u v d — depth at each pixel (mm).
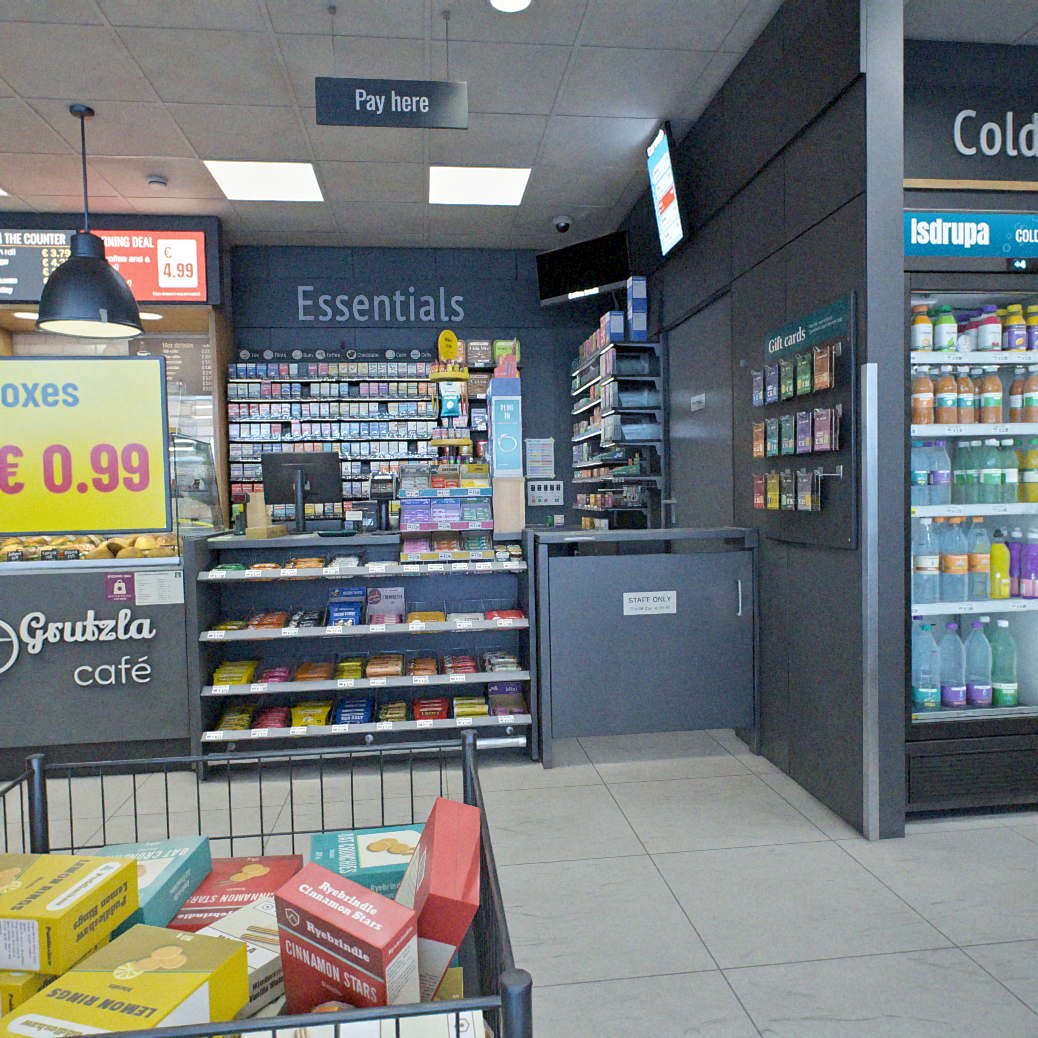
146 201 4828
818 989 1793
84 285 3535
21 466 752
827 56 2622
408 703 3627
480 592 3646
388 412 5879
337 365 5465
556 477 6030
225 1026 518
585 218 5306
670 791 2977
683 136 4095
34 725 3205
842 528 2613
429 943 746
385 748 1082
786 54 2908
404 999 705
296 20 3020
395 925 684
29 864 806
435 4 2940
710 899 2193
